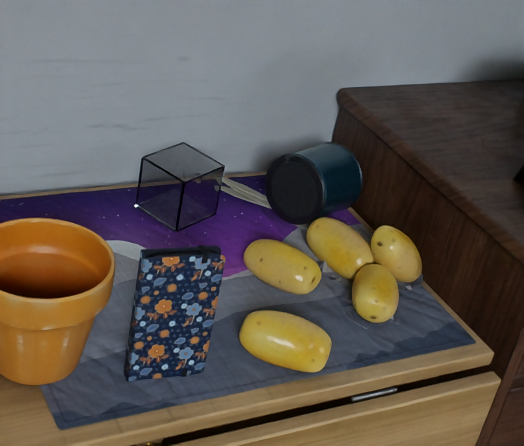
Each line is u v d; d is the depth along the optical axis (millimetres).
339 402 1150
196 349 1027
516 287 1213
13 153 1319
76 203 1295
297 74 1464
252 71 1424
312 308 1188
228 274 1218
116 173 1412
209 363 1068
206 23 1346
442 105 1501
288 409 1056
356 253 1230
